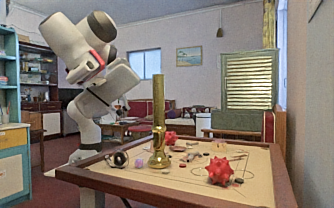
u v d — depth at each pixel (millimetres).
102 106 575
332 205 486
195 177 698
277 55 1665
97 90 563
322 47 590
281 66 2588
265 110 1729
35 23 4089
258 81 1736
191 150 1042
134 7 4017
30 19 3999
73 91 4712
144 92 4766
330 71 517
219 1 3780
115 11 4199
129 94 4961
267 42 2532
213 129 1866
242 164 823
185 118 3796
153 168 788
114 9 4100
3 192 1508
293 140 1147
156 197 545
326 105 548
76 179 684
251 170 756
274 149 974
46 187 1928
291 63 1266
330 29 518
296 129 1047
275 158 836
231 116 1849
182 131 3546
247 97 1789
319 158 609
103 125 3271
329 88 524
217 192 588
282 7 2489
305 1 837
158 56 4651
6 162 1526
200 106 3821
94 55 524
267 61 1699
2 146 1502
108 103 573
